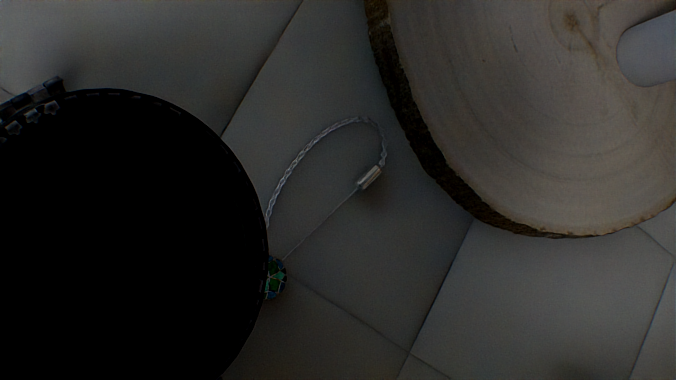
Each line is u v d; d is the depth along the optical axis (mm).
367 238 367
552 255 407
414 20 364
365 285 365
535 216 380
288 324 349
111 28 330
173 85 339
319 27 367
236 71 350
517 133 380
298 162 355
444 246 383
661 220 438
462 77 371
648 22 391
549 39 393
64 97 239
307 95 362
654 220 436
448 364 378
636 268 428
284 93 358
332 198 362
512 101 381
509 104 380
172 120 250
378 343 365
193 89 342
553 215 384
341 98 368
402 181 377
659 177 414
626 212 403
